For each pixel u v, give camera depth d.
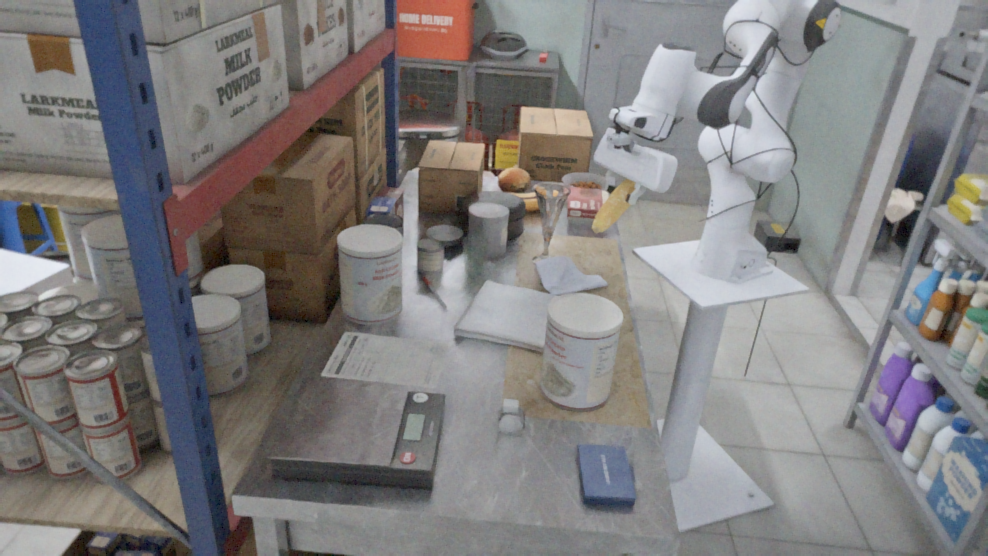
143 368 1.215
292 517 1.026
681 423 2.160
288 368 1.502
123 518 1.133
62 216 1.396
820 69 3.768
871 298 3.455
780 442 2.479
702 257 1.914
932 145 3.798
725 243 1.864
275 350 1.557
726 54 3.979
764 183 4.313
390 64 2.044
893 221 3.650
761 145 1.712
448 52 3.687
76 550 1.593
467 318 1.430
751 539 2.091
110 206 0.854
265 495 1.017
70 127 0.868
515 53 3.791
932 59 2.944
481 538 1.100
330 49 1.474
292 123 1.227
